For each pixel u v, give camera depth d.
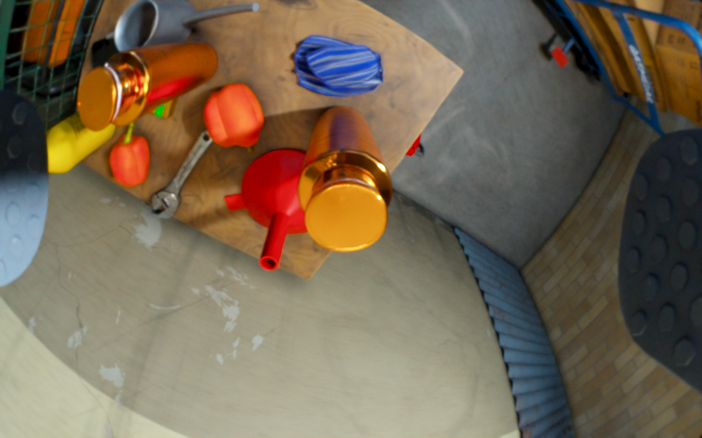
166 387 0.280
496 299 1.024
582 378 0.704
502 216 1.379
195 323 0.391
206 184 0.444
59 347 0.192
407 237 1.011
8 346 0.105
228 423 0.289
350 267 0.713
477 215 1.383
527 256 1.557
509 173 1.225
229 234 0.502
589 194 1.161
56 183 0.356
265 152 0.411
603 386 0.521
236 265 0.531
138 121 0.372
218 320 0.421
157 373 0.288
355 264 0.733
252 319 0.460
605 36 0.323
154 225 0.479
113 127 0.362
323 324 0.533
